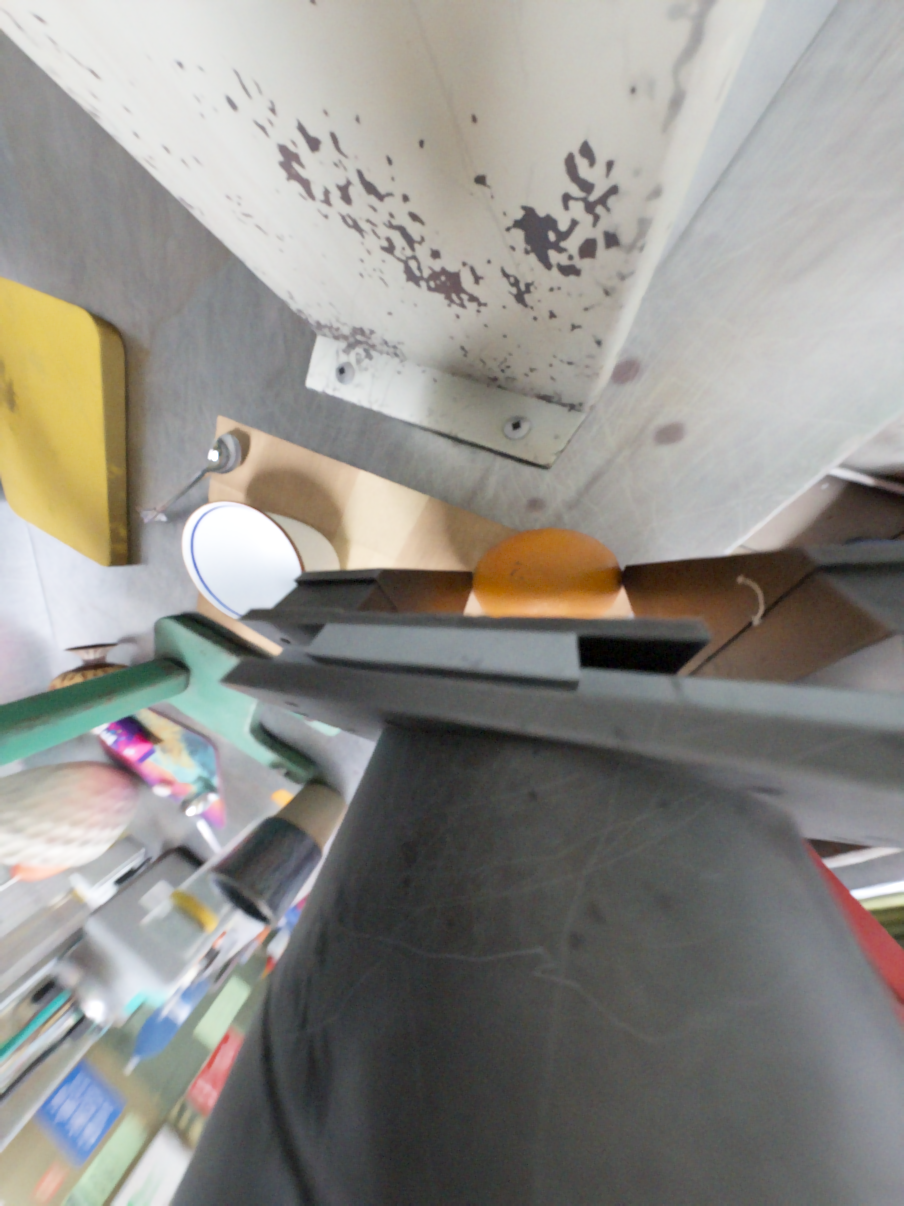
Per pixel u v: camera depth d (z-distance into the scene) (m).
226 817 0.441
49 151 0.156
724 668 0.056
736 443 0.107
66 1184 1.688
